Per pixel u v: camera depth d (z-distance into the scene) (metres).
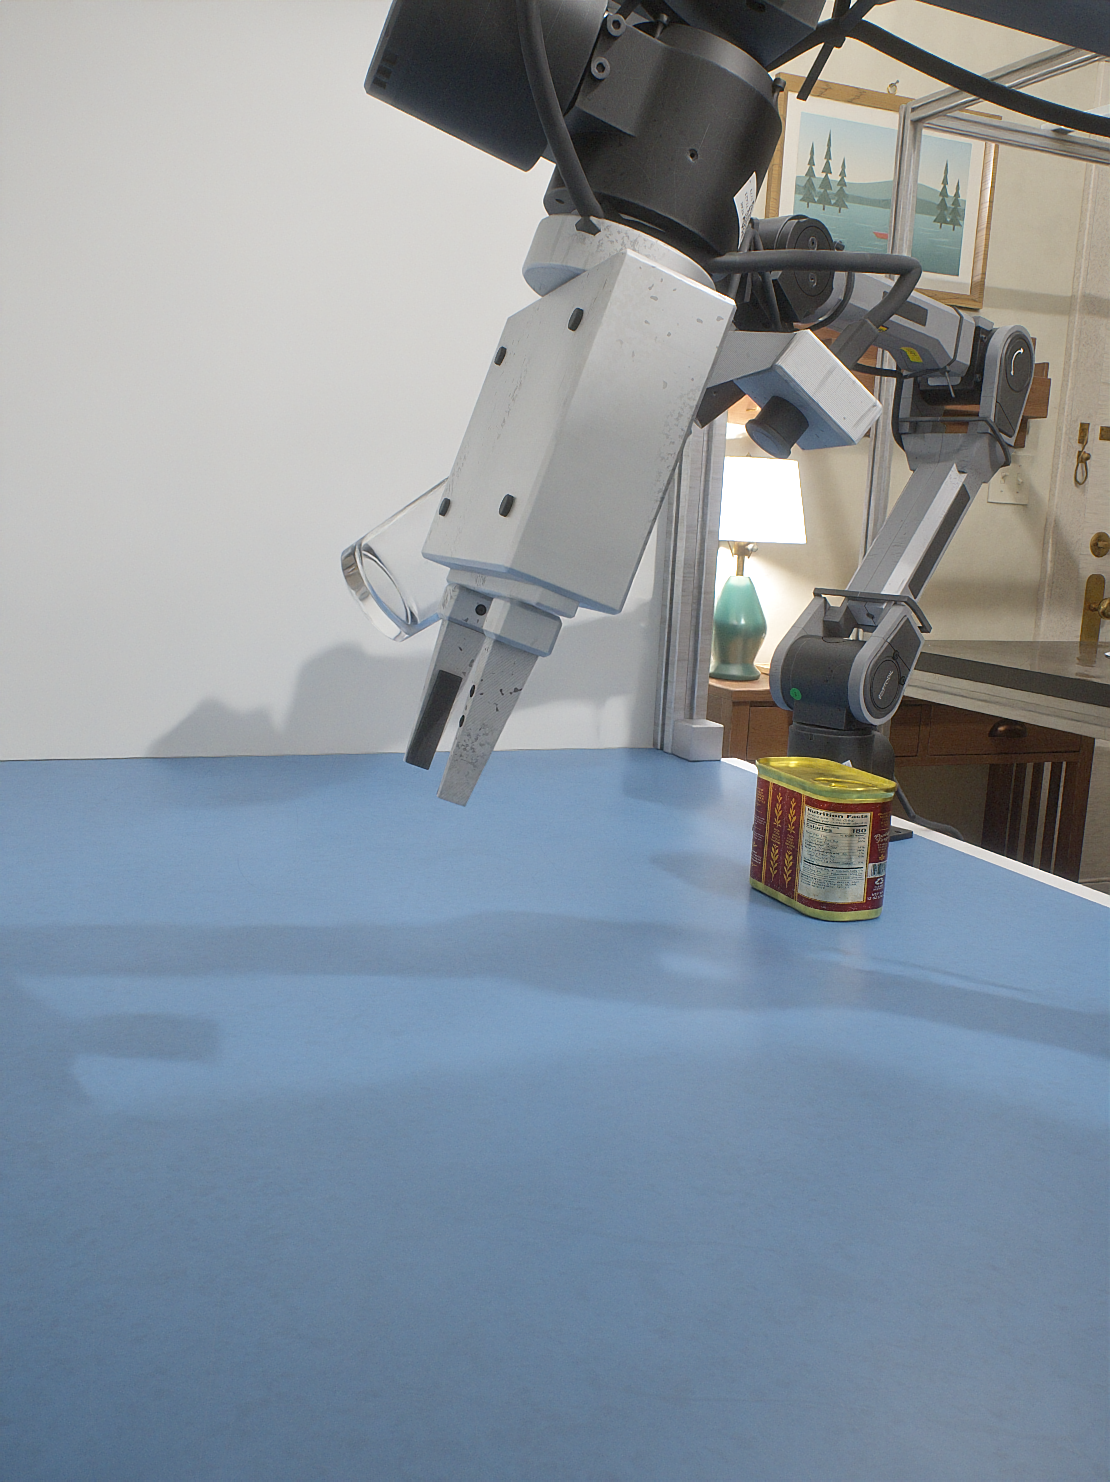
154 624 1.205
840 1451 0.358
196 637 1.221
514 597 0.375
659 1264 0.442
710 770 1.304
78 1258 0.428
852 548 3.027
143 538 1.189
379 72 0.373
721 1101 0.567
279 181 1.181
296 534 1.239
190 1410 0.360
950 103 2.171
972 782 3.274
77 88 1.109
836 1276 0.440
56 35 1.097
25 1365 0.375
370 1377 0.378
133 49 1.120
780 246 0.862
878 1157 0.525
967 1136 0.547
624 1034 0.634
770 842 0.872
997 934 0.822
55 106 1.106
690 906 0.847
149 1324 0.396
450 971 0.707
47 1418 0.355
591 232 0.381
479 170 1.245
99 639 1.189
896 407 1.091
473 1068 0.587
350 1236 0.449
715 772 1.295
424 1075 0.578
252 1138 0.513
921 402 1.114
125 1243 0.438
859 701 0.990
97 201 1.129
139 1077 0.561
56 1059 0.575
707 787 1.222
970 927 0.834
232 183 1.166
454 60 0.365
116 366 1.157
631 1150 0.520
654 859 0.958
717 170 0.382
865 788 0.825
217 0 1.137
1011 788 3.324
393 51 0.365
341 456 1.242
